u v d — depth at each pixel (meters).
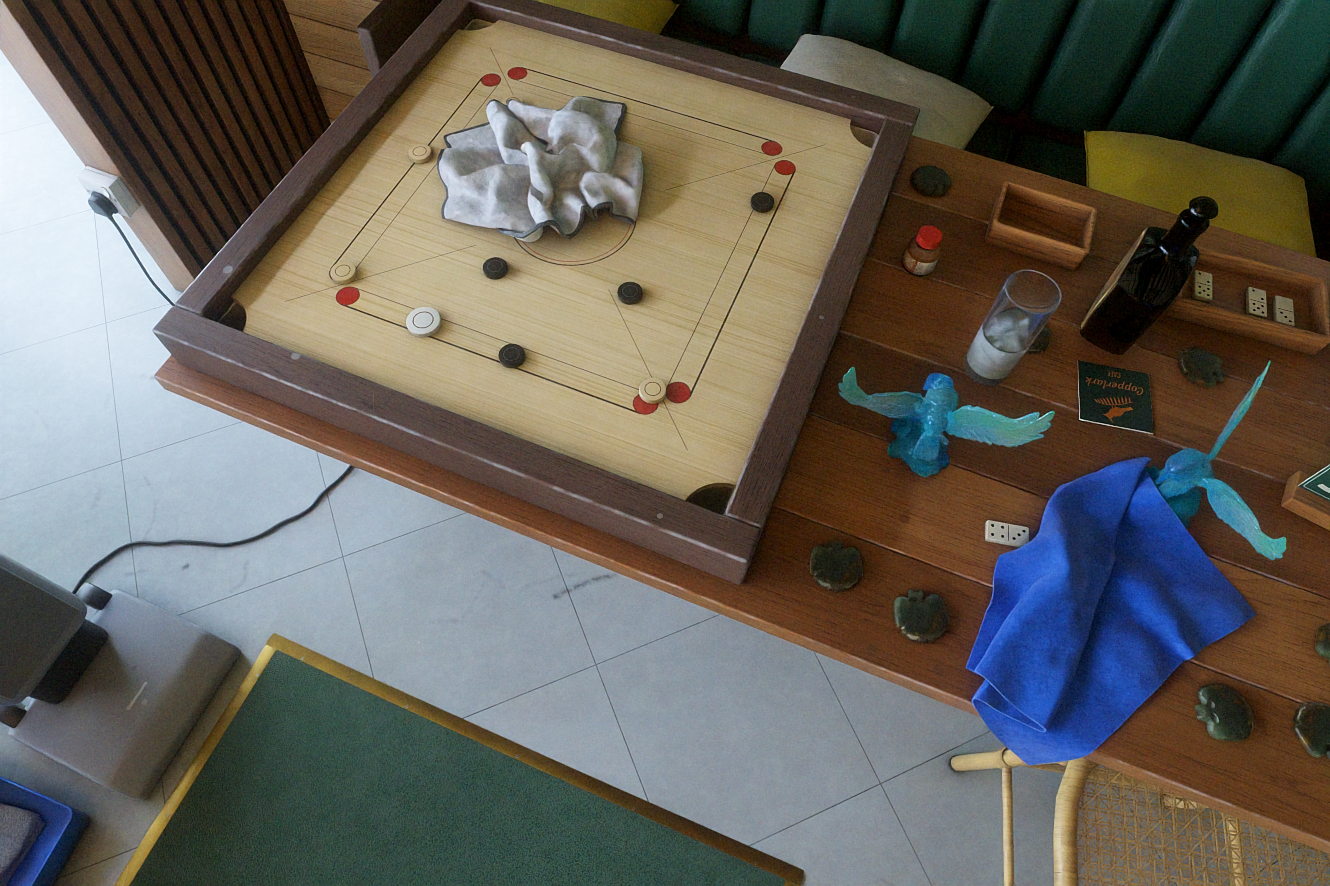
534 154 1.064
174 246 1.845
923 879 1.440
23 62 1.451
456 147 1.150
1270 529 0.955
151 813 1.463
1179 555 0.935
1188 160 1.493
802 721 1.567
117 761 1.437
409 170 1.133
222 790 1.481
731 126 1.188
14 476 1.776
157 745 1.474
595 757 1.528
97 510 1.742
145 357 1.932
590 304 1.028
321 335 0.998
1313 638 0.893
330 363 0.978
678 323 1.017
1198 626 0.892
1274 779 0.821
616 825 1.469
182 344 0.969
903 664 0.872
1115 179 1.500
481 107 1.197
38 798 1.465
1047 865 1.454
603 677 1.599
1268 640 0.891
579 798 1.490
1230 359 1.072
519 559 1.711
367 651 1.613
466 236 1.078
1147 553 0.935
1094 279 1.131
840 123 1.196
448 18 1.264
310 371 0.949
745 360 0.993
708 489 0.958
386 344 0.993
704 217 1.102
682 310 1.027
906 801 1.502
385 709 1.557
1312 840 0.802
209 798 1.474
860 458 0.989
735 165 1.150
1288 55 1.434
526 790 1.494
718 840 1.461
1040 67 1.621
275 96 1.979
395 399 0.933
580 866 1.436
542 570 1.701
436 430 0.915
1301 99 1.479
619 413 0.954
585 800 1.488
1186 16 1.453
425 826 1.461
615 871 1.434
